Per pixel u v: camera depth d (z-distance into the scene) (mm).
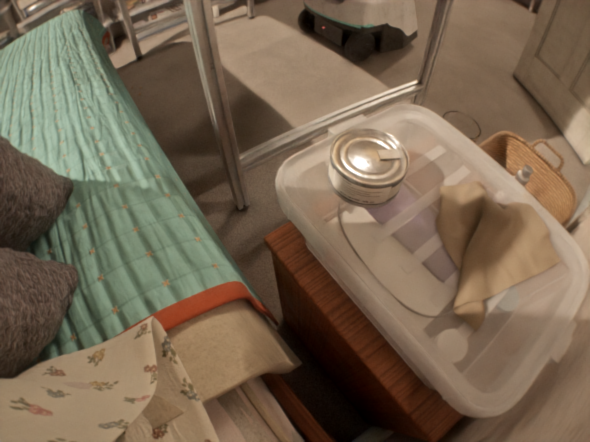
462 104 1397
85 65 632
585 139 1163
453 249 320
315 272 457
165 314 307
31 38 856
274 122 1296
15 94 577
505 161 876
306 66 1536
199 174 1153
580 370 231
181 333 308
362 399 574
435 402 355
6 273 193
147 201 403
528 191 852
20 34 1381
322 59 1578
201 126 1296
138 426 247
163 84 1495
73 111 495
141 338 261
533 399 274
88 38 773
